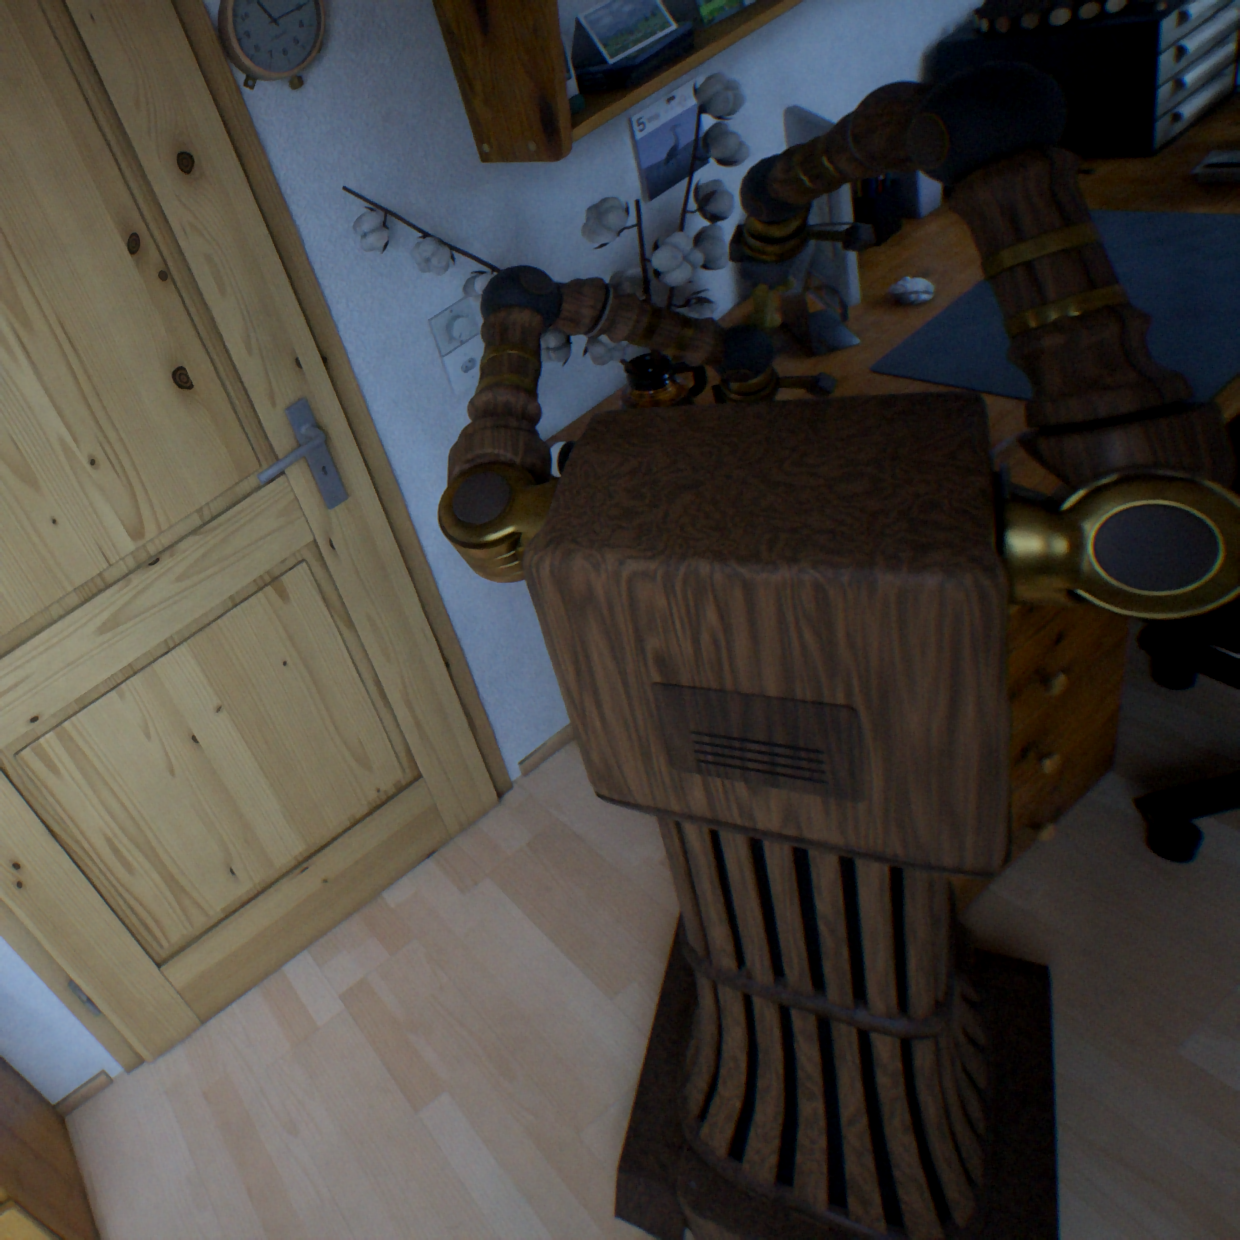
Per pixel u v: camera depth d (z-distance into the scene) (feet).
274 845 5.588
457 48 4.382
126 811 5.092
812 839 2.532
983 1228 3.280
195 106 4.010
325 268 4.596
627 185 5.124
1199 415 1.809
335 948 5.931
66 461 4.321
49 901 5.084
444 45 4.452
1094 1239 3.385
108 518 4.491
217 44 4.011
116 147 3.979
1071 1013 3.968
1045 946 4.211
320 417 4.739
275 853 5.613
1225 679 4.484
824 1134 3.346
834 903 2.709
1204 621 3.537
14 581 4.414
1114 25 4.748
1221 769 4.440
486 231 4.874
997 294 2.106
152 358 4.316
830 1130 3.378
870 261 5.343
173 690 4.950
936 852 2.302
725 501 2.311
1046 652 3.806
